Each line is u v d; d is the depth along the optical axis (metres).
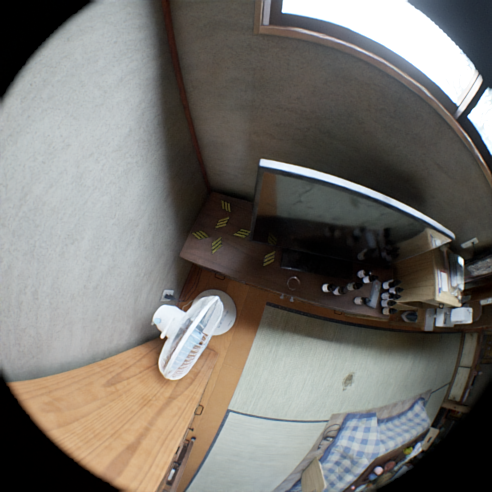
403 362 0.757
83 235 0.253
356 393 0.706
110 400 0.169
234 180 0.774
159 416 0.210
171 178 0.545
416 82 0.115
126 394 0.226
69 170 0.173
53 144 0.113
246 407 0.709
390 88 0.176
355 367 0.809
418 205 0.423
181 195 0.659
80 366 0.212
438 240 0.277
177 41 0.198
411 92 0.147
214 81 0.328
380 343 0.870
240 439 0.569
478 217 0.209
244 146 0.553
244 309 0.997
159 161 0.444
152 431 0.148
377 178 0.441
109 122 0.215
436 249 0.439
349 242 0.461
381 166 0.392
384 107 0.230
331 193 0.280
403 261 0.643
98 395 0.156
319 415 0.653
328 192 0.280
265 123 0.434
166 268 0.717
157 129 0.370
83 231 0.251
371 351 0.850
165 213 0.586
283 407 0.707
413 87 0.128
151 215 0.504
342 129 0.354
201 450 0.479
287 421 0.648
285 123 0.412
